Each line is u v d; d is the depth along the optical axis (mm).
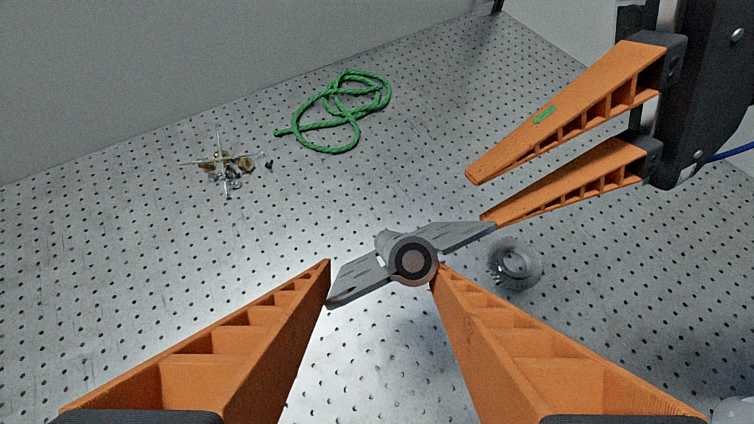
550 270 506
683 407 52
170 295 486
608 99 166
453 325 107
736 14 146
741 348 447
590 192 213
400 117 683
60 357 442
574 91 175
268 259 516
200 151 635
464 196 579
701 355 443
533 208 206
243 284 495
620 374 61
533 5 815
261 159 624
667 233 540
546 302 480
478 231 138
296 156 628
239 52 639
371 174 605
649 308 481
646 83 174
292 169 611
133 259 517
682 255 524
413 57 792
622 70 163
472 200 574
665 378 428
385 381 426
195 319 473
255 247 527
